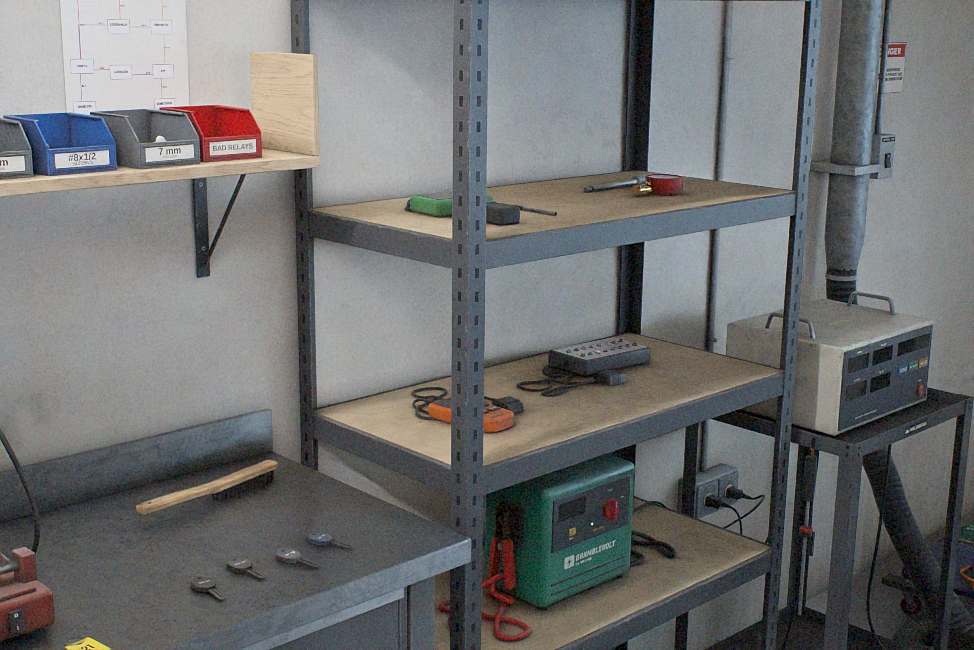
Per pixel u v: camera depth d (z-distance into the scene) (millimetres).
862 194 3427
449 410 2356
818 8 2547
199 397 2279
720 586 2694
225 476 2171
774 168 3361
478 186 2005
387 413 2417
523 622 2452
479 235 2025
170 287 2198
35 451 2084
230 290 2282
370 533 2022
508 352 2800
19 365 2038
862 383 2843
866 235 3740
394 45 2433
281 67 2123
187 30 2132
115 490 2172
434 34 2495
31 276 2025
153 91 2108
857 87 3352
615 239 2259
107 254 2107
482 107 1980
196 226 2205
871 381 2869
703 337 3282
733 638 3333
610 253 2973
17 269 2007
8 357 2023
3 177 1782
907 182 3847
